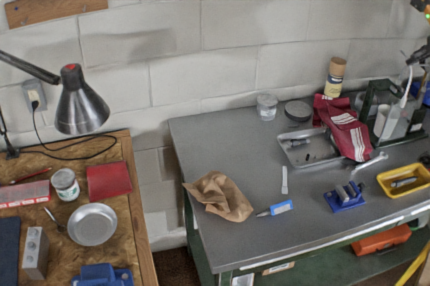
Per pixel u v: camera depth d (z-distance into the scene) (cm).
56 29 104.4
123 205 108.2
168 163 155.2
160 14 111.6
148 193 164.4
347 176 117.3
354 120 133.0
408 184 113.6
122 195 111.1
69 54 111.4
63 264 91.6
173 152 151.9
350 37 136.4
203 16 116.3
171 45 120.2
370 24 134.3
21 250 93.7
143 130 140.5
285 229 102.1
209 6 114.2
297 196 111.3
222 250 97.1
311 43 134.0
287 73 140.7
